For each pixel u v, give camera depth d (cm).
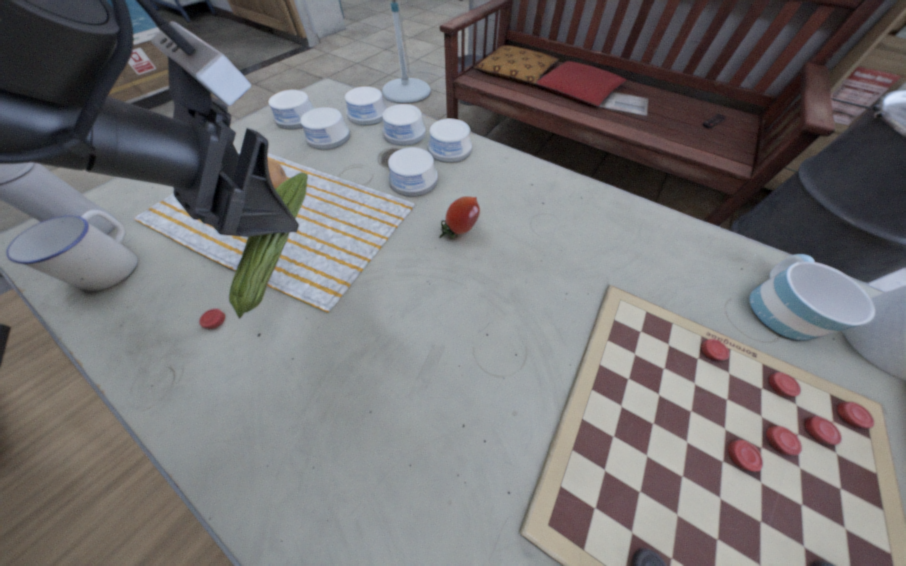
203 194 24.5
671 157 133.3
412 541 29.4
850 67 117.7
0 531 31.8
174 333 41.1
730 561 28.3
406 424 35.3
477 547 29.3
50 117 17.3
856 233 89.8
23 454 35.8
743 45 141.8
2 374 40.9
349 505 30.9
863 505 30.9
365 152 65.4
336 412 35.8
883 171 81.0
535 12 178.2
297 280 45.8
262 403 36.3
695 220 55.5
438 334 41.7
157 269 47.0
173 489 31.4
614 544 28.8
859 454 33.5
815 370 39.9
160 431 34.4
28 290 44.4
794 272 43.3
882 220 84.5
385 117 64.7
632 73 173.0
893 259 89.8
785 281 40.1
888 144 79.5
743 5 133.4
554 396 37.4
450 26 145.1
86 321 41.8
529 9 178.8
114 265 44.1
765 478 32.1
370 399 36.7
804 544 29.1
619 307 43.6
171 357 39.2
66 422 37.8
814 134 102.7
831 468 32.7
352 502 31.0
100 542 31.5
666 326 42.0
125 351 39.5
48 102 17.2
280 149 65.4
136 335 40.8
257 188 27.8
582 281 47.3
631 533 29.3
